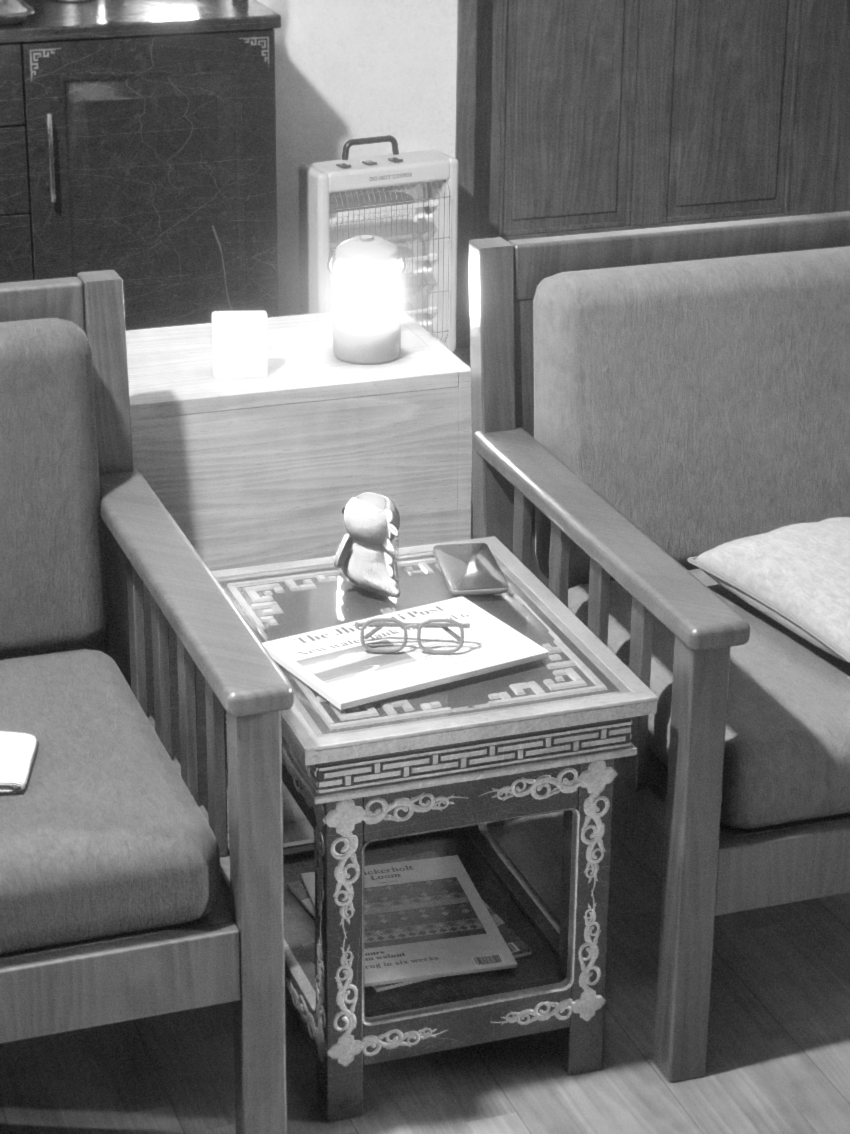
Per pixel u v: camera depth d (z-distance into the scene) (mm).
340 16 5439
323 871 2890
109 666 3179
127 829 2775
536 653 2977
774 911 3477
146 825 2784
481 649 2986
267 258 5099
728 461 3460
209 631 2824
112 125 4896
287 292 5628
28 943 2741
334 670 2928
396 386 3503
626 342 3358
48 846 2741
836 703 3087
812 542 3295
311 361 3564
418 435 3542
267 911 2809
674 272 3377
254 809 2756
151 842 2762
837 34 5961
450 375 3524
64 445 3142
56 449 3141
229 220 5049
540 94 5777
